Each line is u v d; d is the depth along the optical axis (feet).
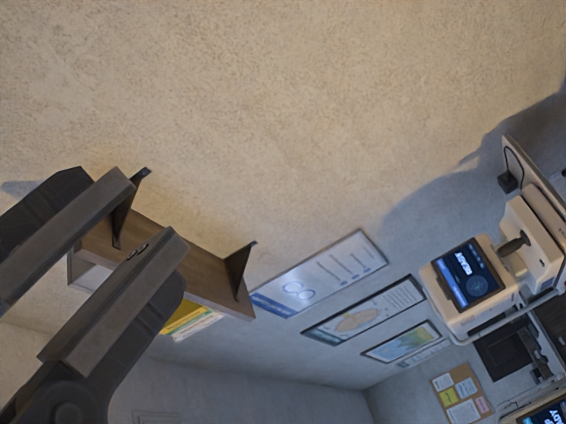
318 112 3.265
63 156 2.814
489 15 2.929
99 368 0.240
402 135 3.804
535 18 3.066
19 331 4.356
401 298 7.377
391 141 3.826
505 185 4.330
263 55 2.699
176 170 3.291
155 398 5.742
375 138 3.724
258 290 5.309
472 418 12.260
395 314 8.021
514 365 7.870
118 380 0.245
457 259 3.989
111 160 2.995
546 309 11.119
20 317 4.239
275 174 3.704
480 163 4.630
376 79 3.161
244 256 4.459
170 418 5.713
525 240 3.643
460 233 6.030
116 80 2.498
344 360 9.888
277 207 4.103
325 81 3.034
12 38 2.040
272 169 3.639
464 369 13.016
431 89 3.424
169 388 6.129
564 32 3.284
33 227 0.238
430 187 4.702
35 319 4.363
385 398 13.957
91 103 2.565
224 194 3.706
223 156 3.333
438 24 2.884
